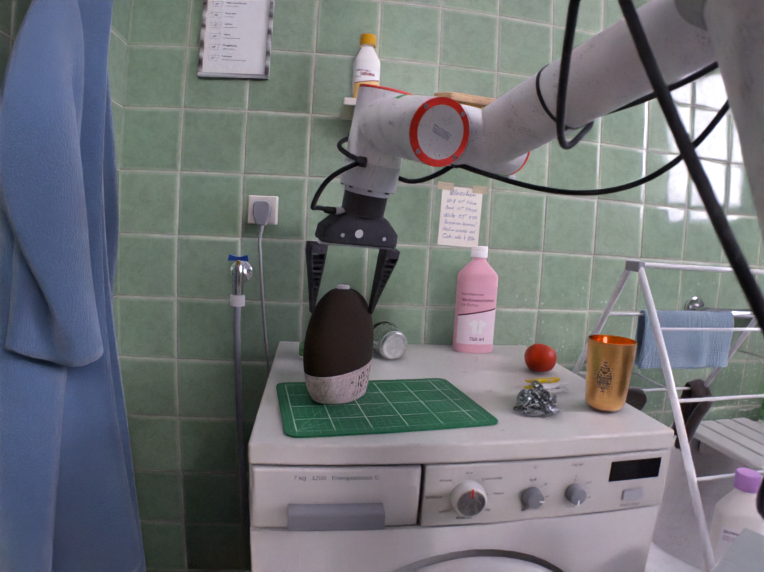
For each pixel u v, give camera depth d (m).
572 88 0.461
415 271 1.226
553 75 0.478
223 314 1.173
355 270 1.206
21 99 0.558
